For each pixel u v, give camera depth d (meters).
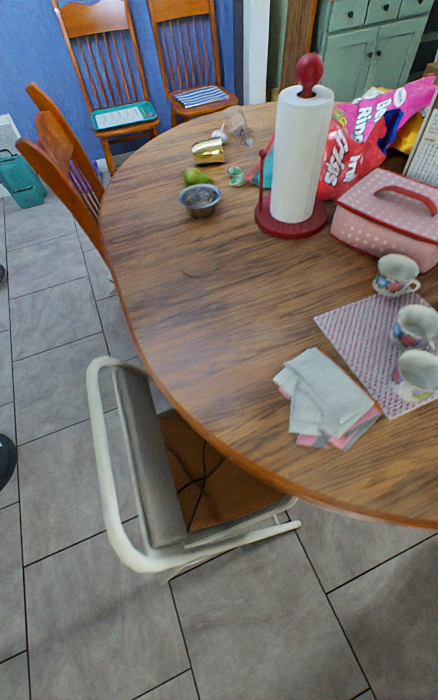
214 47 2.210
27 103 2.164
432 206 0.752
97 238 1.040
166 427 0.906
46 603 1.087
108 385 1.539
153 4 1.984
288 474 0.558
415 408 0.611
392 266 0.773
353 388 0.610
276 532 0.965
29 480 1.313
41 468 1.338
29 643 1.033
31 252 2.121
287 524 1.065
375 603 1.042
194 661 0.989
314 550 1.130
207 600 1.069
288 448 0.582
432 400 0.616
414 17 2.316
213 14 2.094
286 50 2.376
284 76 2.492
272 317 0.751
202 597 1.074
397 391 0.612
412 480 0.542
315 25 2.215
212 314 0.765
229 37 2.310
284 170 0.797
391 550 1.118
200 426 0.616
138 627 1.040
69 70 2.120
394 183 0.839
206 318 0.759
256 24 2.077
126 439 0.639
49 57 2.039
